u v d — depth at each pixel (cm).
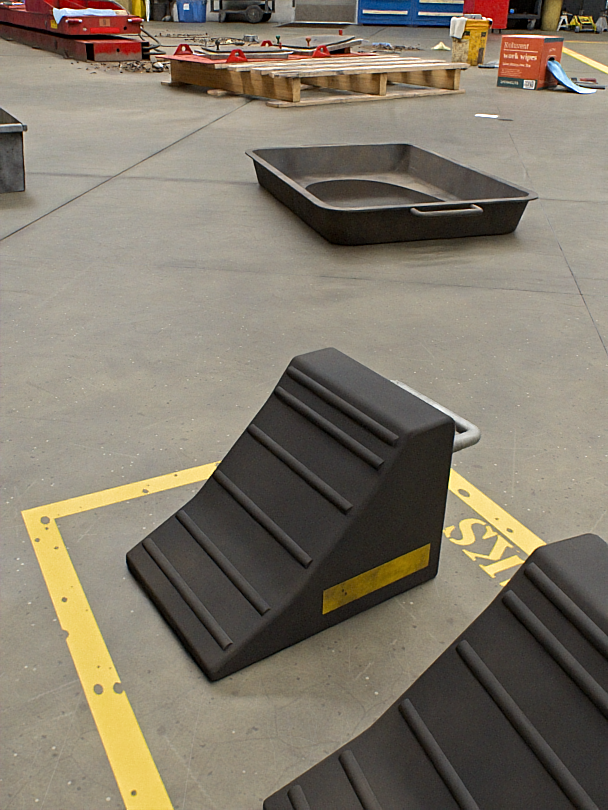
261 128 263.0
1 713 50.2
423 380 94.4
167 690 52.2
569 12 1094.5
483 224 148.5
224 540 59.9
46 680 52.8
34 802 44.7
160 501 71.5
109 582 61.6
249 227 153.5
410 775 41.1
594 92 383.2
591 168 212.2
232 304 116.1
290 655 55.2
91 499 71.5
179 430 83.0
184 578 58.7
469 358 100.3
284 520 57.5
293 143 238.0
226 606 55.5
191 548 60.6
